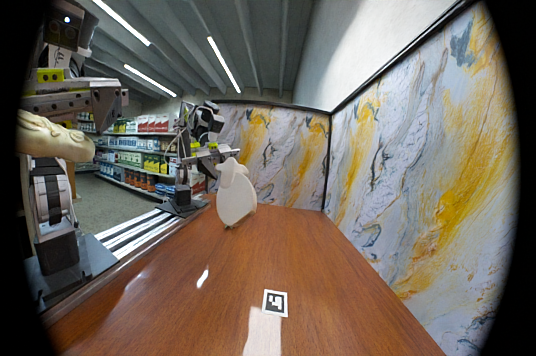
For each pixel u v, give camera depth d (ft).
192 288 0.902
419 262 0.682
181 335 0.552
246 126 3.375
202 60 9.942
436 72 0.560
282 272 1.288
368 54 1.635
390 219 1.130
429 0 0.482
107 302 0.461
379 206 1.343
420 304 0.568
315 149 3.288
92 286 0.439
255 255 1.509
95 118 0.255
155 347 0.427
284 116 3.292
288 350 0.599
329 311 0.848
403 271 0.829
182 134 1.953
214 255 1.369
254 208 1.009
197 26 6.998
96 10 2.989
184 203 2.002
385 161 1.291
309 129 3.267
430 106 0.663
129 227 1.136
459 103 0.406
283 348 0.611
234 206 0.979
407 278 0.766
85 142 0.234
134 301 0.585
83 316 0.292
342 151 2.520
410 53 0.799
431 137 0.674
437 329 0.369
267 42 8.686
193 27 7.017
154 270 0.907
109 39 5.306
